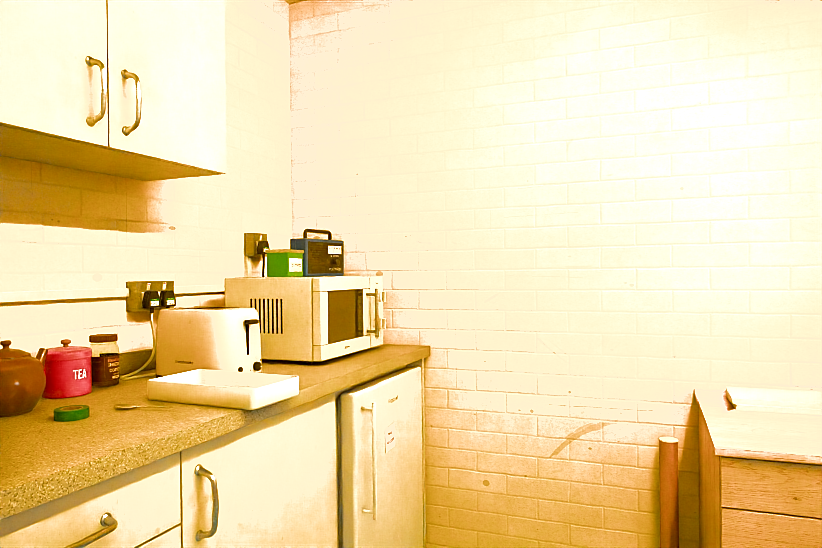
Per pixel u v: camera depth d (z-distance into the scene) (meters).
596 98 2.103
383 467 1.918
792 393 1.754
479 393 2.267
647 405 2.052
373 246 2.422
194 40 1.585
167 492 1.108
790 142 1.891
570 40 2.134
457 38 2.285
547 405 2.175
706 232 1.981
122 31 1.369
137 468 1.044
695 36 1.987
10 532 0.836
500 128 2.228
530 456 2.199
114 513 0.998
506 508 2.233
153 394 1.357
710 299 1.978
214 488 1.165
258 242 2.269
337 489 1.771
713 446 1.364
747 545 1.332
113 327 1.710
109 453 0.959
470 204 2.273
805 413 1.626
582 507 2.133
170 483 1.115
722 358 1.967
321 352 1.841
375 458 1.761
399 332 2.384
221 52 1.685
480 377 2.265
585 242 2.121
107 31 1.333
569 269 2.142
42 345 1.510
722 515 1.349
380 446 1.898
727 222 1.958
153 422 1.159
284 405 1.406
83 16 1.275
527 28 2.189
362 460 1.780
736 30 1.943
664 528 1.949
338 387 1.648
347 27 2.455
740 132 1.942
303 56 2.532
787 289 1.898
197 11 1.597
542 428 2.182
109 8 1.336
